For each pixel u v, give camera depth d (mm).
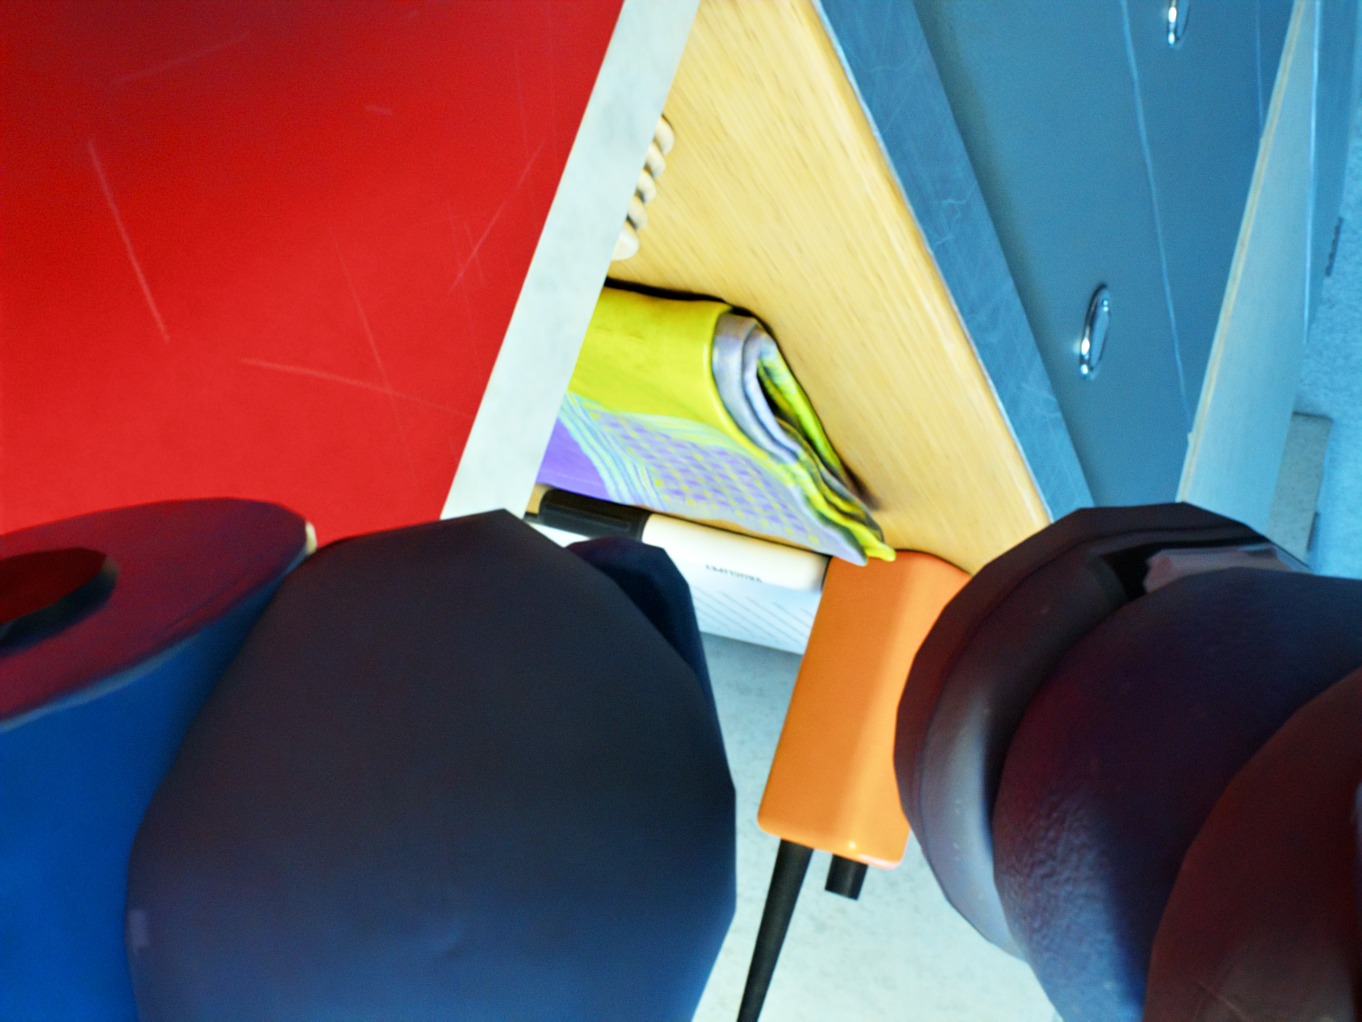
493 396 198
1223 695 56
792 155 273
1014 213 420
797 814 536
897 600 538
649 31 217
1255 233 943
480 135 180
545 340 207
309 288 157
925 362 355
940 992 816
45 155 125
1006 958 809
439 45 169
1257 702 55
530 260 195
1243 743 55
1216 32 679
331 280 160
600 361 368
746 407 359
